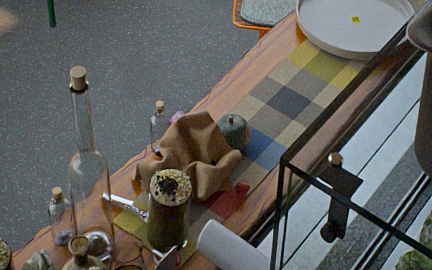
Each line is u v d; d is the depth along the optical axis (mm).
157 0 3541
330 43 1692
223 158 1388
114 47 3287
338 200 775
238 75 1627
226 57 3253
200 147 1399
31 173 2759
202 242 1211
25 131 2911
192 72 3178
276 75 1624
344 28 1732
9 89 3080
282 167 806
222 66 3209
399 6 1797
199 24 3415
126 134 2910
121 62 3215
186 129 1402
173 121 1470
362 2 1806
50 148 2850
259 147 1471
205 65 3212
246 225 1338
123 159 2817
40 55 3238
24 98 3044
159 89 3098
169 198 1215
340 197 768
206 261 1282
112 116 2979
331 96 1580
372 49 1680
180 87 3109
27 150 2840
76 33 3351
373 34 1718
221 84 1605
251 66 1649
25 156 2818
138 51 3270
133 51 3270
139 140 2889
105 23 3407
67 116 2975
